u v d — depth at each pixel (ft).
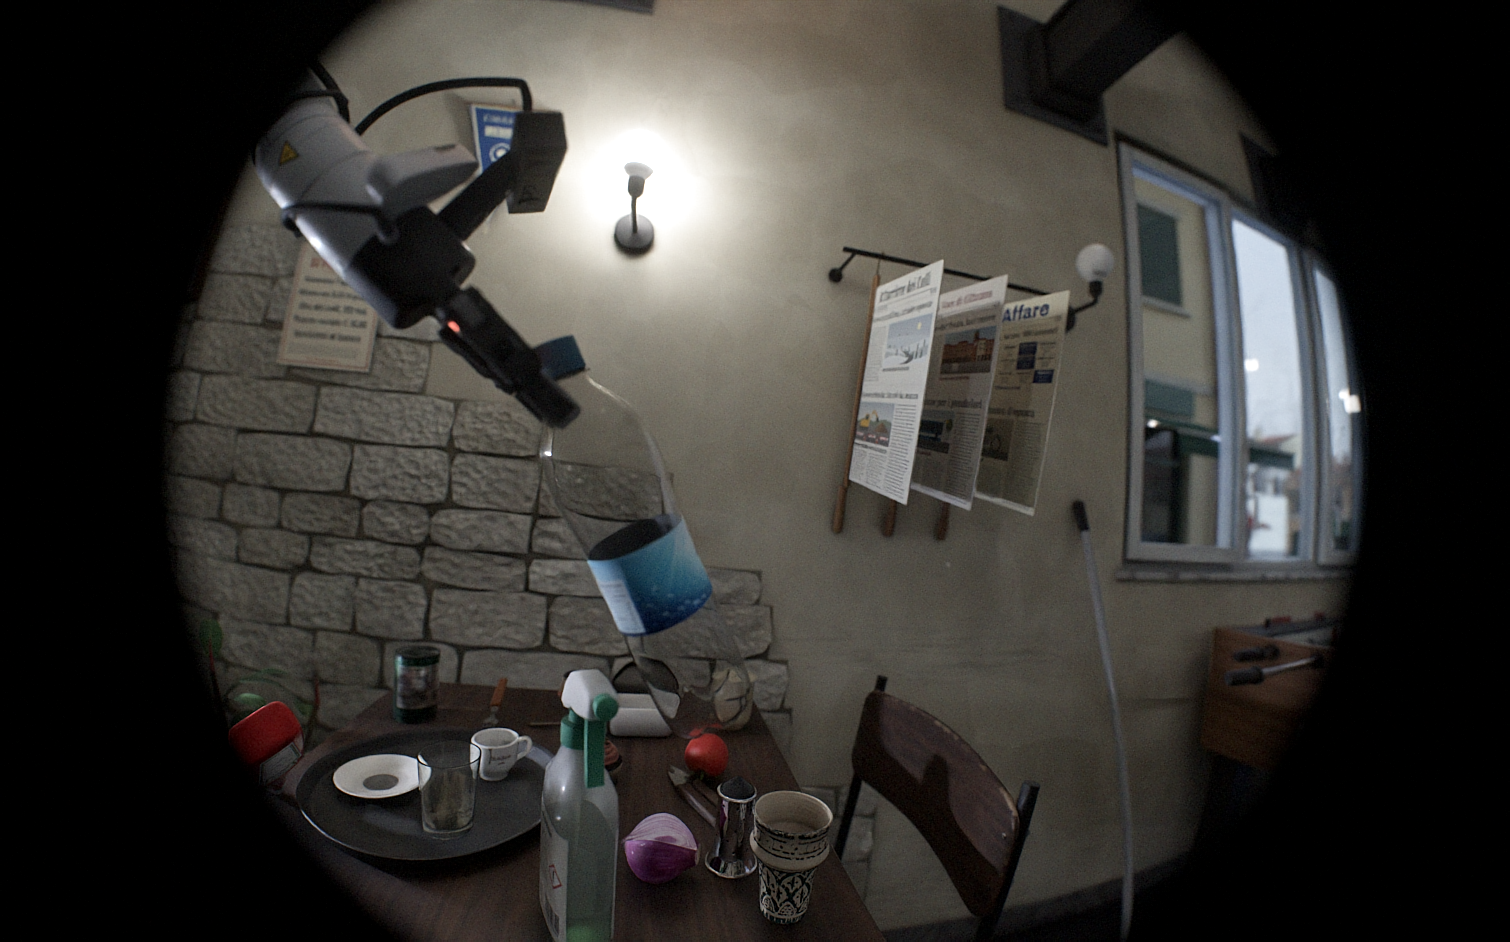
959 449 3.290
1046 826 4.287
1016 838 1.920
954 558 4.221
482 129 3.568
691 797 2.162
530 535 3.544
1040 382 3.258
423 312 1.119
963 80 4.562
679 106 3.958
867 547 4.067
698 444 3.834
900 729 2.981
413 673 2.544
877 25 4.406
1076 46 4.121
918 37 4.492
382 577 3.302
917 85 4.444
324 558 3.221
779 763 2.627
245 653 3.042
